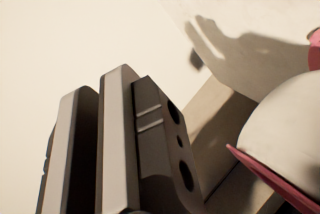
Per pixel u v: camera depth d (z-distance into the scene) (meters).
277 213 0.203
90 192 0.055
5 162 0.353
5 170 0.358
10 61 0.301
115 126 0.052
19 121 0.339
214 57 0.272
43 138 0.368
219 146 0.783
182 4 0.212
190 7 0.206
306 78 0.100
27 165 0.373
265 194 0.785
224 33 0.203
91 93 0.071
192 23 0.233
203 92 0.635
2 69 0.300
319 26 0.121
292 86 0.102
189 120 0.653
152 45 0.397
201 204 0.052
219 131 0.748
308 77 0.099
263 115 0.106
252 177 0.831
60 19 0.311
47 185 0.053
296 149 0.082
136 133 0.055
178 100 0.481
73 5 0.312
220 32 0.206
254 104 0.787
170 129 0.054
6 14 0.279
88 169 0.057
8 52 0.296
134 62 0.393
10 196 0.380
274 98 0.107
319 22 0.119
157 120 0.053
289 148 0.084
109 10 0.338
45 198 0.051
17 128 0.341
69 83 0.352
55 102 0.353
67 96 0.068
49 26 0.307
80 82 0.360
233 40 0.202
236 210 0.809
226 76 0.301
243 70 0.243
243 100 0.745
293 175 0.080
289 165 0.082
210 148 0.761
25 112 0.338
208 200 0.875
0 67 0.298
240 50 0.209
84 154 0.058
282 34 0.148
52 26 0.309
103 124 0.054
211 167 0.811
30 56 0.310
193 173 0.055
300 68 0.166
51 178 0.054
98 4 0.327
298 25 0.131
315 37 0.122
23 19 0.290
